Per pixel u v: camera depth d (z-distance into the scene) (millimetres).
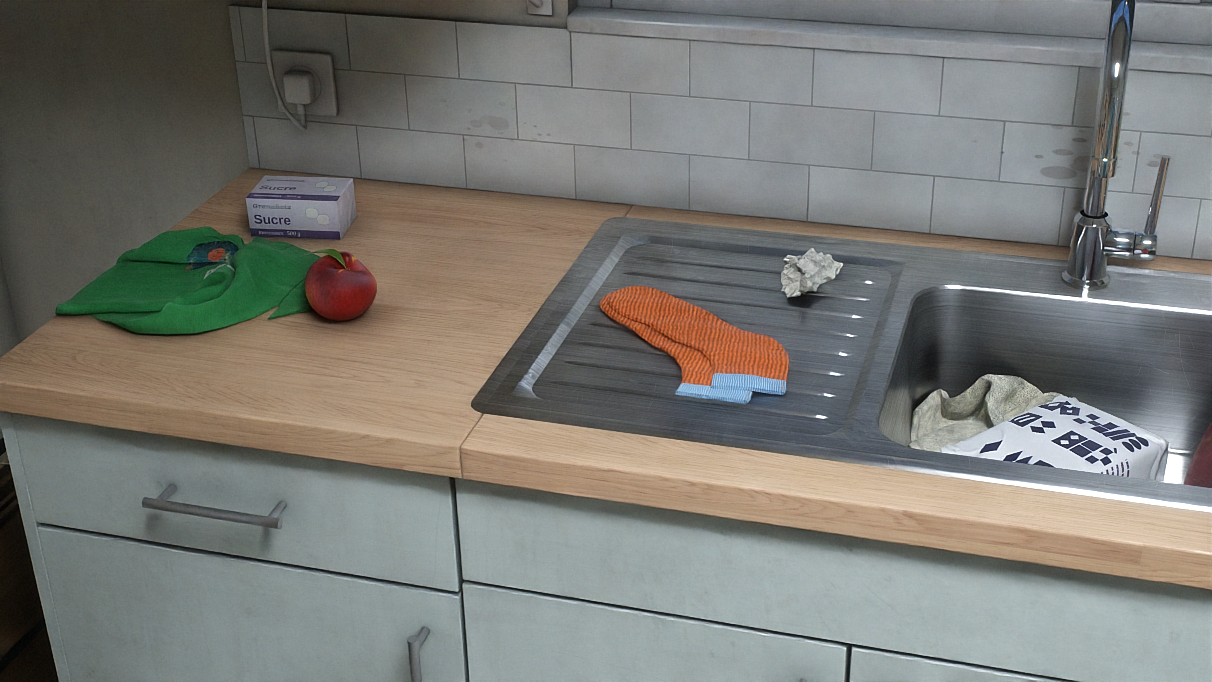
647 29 1951
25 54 2243
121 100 2232
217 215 2070
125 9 2163
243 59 2136
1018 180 1907
